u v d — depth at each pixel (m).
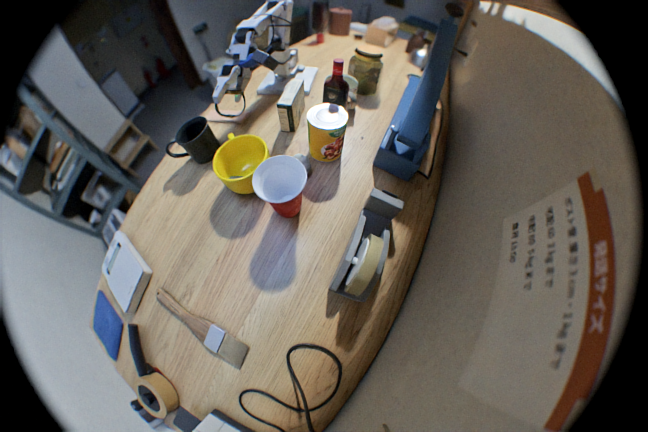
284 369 0.271
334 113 0.314
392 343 0.263
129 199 1.055
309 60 0.555
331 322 0.299
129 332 0.234
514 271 0.109
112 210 0.794
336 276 0.272
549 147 0.085
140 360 0.222
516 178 0.140
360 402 0.218
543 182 0.095
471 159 0.271
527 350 0.057
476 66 0.300
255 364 0.272
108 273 0.285
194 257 0.333
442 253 0.266
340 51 0.588
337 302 0.310
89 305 0.329
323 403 0.243
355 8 1.383
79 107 0.566
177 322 0.290
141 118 1.762
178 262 0.329
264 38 1.426
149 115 1.758
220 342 0.271
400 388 0.168
